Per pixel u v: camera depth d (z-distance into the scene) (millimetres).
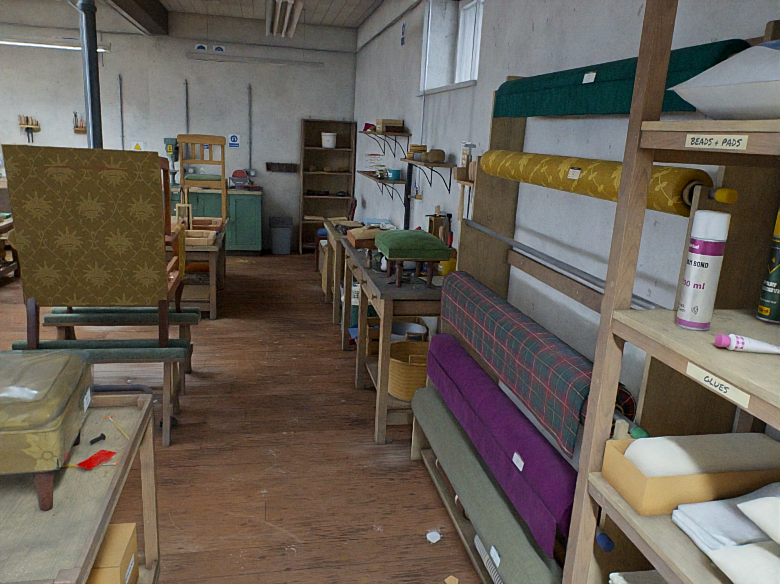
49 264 3134
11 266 6263
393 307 3238
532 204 2857
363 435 3507
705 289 1213
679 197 1511
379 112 6620
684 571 1131
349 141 8529
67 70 7649
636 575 1479
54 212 3042
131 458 1657
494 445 2149
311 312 5809
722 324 1289
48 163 2950
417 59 4998
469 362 2640
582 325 2407
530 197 2879
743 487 1329
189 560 2427
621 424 1562
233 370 4330
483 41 3501
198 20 7795
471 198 3445
